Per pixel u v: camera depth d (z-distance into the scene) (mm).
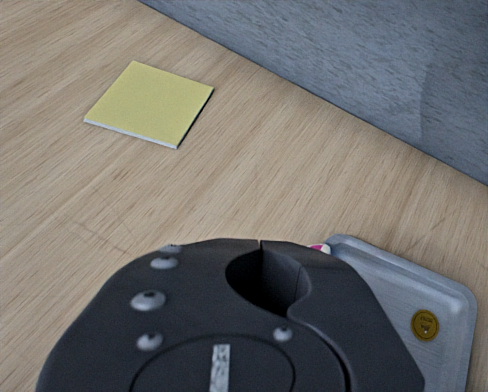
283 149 408
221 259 120
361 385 76
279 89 446
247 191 374
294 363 78
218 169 378
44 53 393
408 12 342
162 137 376
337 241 354
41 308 292
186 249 128
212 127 399
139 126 375
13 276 298
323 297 105
